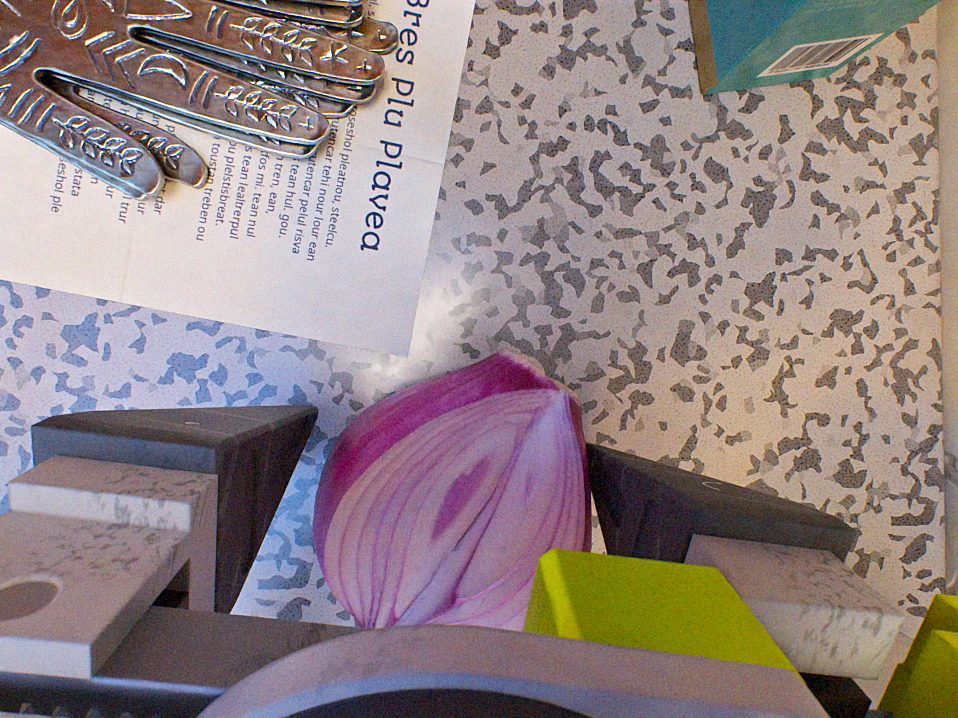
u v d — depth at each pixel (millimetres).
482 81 162
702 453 174
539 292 167
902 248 176
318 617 167
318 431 163
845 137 172
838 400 177
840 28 137
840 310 175
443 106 161
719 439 174
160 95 144
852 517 179
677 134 168
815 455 177
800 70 160
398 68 159
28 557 58
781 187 171
